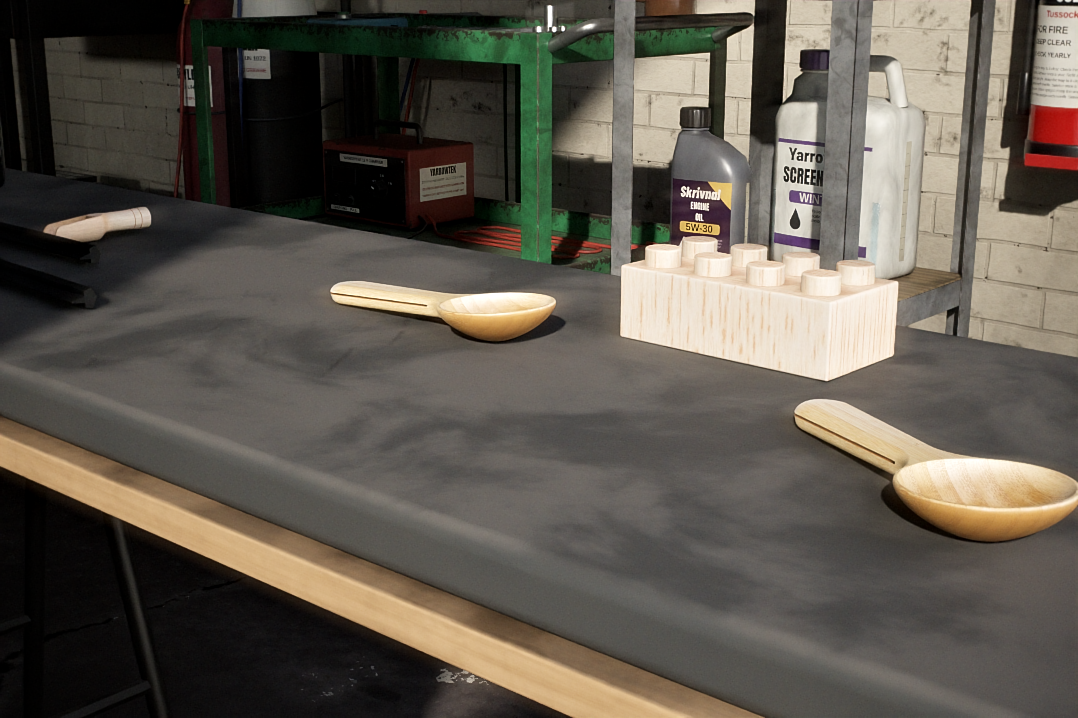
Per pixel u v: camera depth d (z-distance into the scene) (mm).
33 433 702
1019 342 2636
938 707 391
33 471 684
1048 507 464
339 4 3670
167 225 1092
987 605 444
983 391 668
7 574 2289
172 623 2119
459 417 629
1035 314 2604
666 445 592
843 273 708
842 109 1691
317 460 574
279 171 3454
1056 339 2588
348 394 662
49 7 3651
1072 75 2307
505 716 1858
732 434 606
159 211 1154
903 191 1950
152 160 4363
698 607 445
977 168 1966
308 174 3489
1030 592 453
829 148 1713
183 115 3576
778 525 508
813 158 1982
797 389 671
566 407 643
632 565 474
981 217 2636
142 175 4415
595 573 470
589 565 475
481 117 3420
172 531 612
